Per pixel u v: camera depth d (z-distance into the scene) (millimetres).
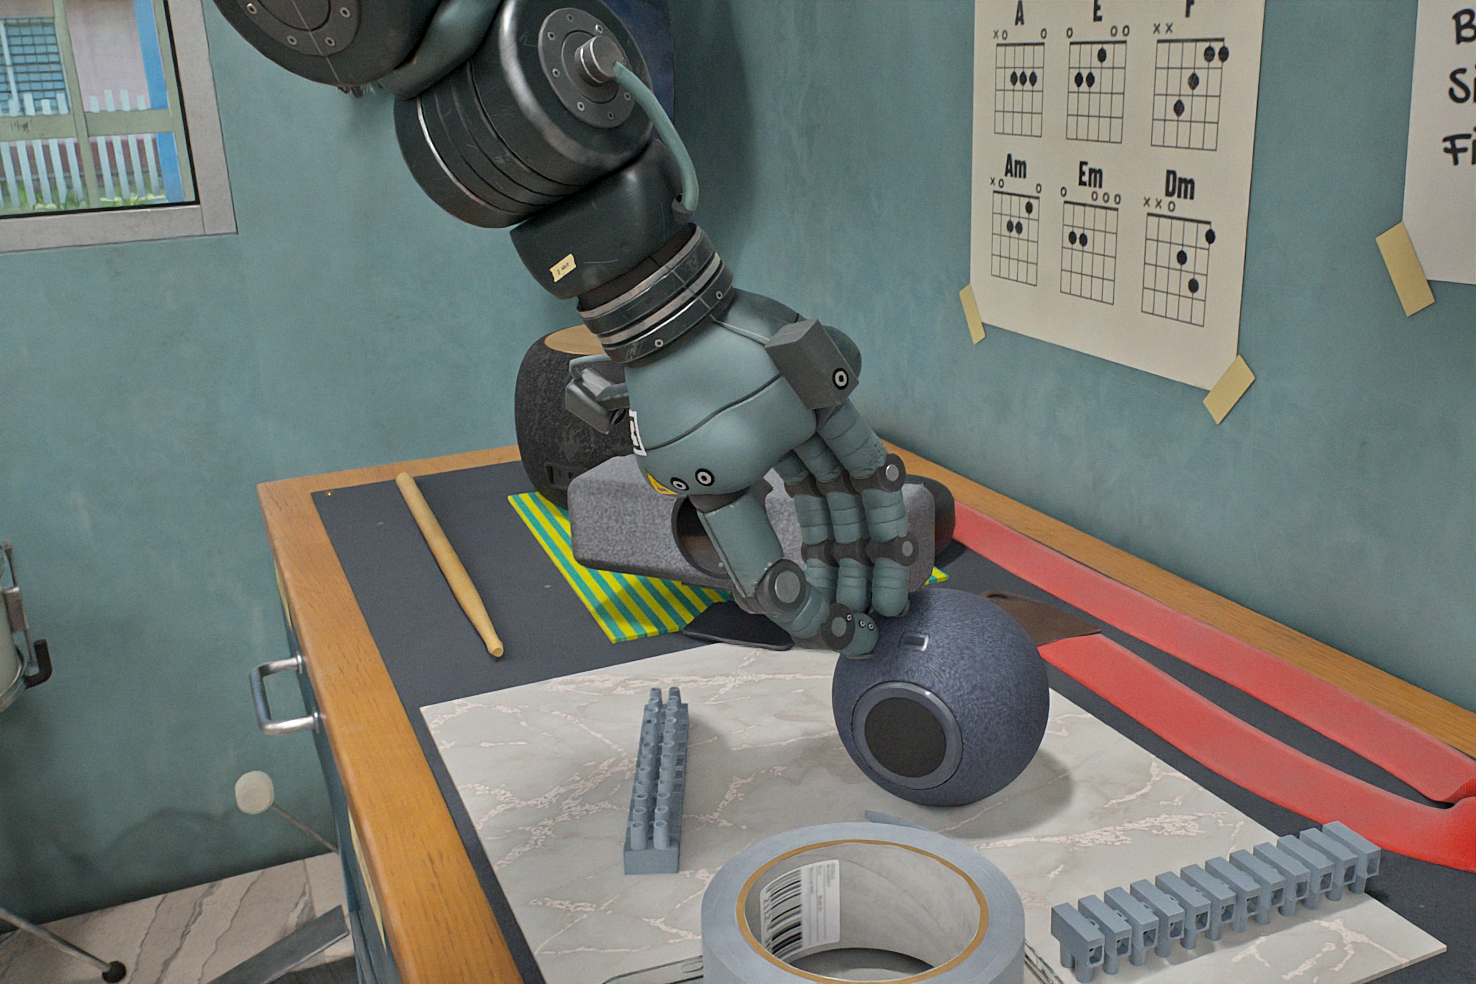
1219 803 617
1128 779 640
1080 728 690
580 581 920
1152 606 841
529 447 1041
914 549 592
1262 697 718
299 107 1799
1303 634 804
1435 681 732
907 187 1161
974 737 578
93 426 1801
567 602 892
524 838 614
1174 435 896
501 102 463
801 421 520
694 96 1571
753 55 1405
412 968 539
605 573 933
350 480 1203
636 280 509
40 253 1723
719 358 516
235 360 1850
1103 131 912
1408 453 725
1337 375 761
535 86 461
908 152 1151
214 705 1962
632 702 742
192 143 1791
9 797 1882
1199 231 843
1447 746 660
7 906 1919
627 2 1334
